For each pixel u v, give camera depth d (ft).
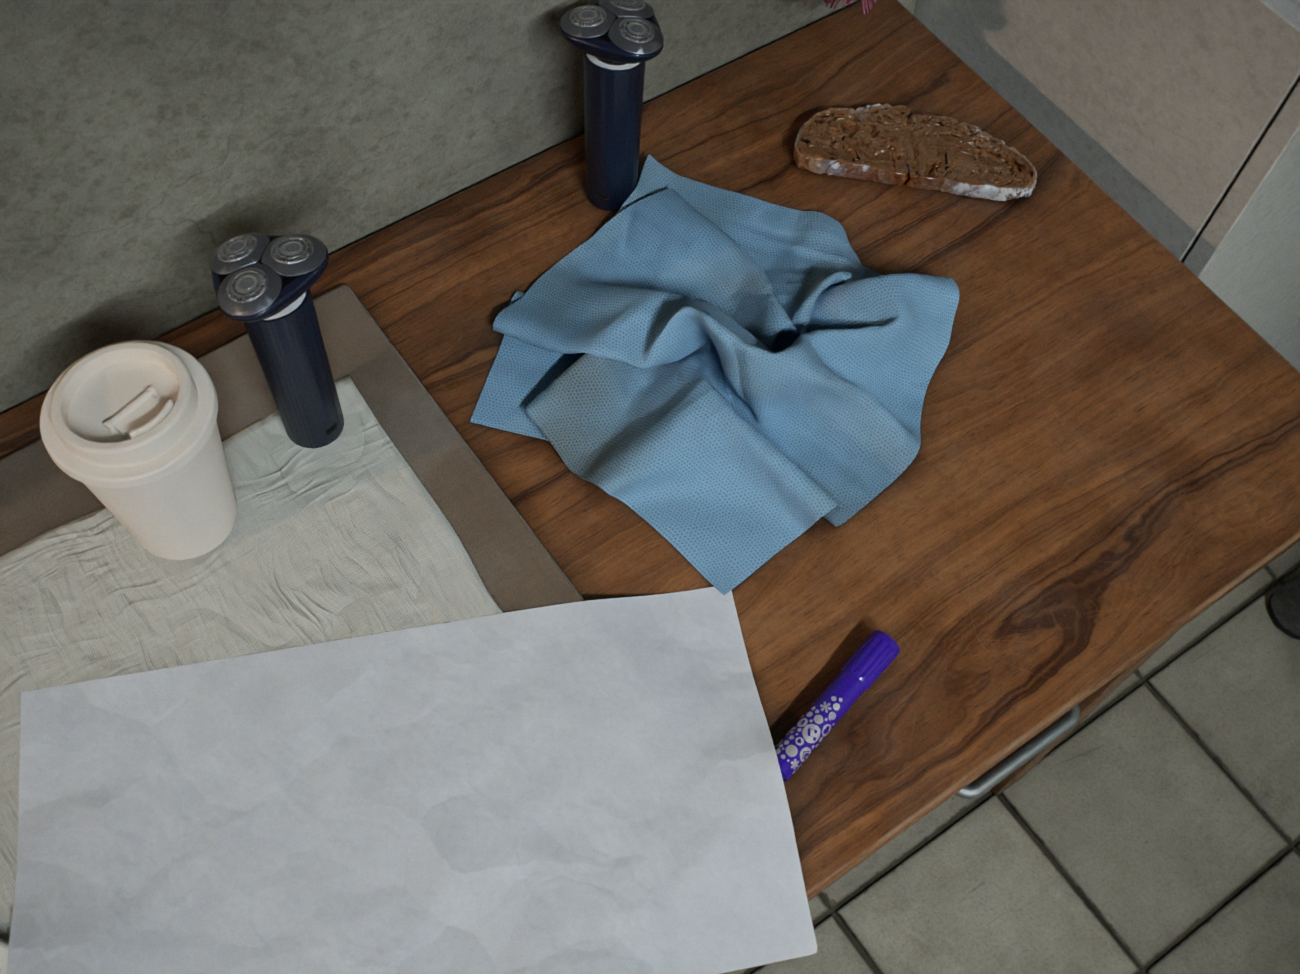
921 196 3.109
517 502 2.679
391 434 2.711
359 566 2.564
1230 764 5.071
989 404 2.835
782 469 2.610
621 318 2.766
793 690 2.507
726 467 2.674
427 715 2.423
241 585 2.536
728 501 2.687
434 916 2.253
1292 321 4.422
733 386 2.731
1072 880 4.844
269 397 2.743
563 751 2.394
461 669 2.467
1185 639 5.316
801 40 3.344
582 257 2.979
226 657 2.465
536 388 2.800
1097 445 2.795
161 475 2.207
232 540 2.581
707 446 2.654
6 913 2.230
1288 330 4.524
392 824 2.325
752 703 2.470
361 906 2.255
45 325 2.649
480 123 2.956
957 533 2.682
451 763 2.381
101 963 2.170
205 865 2.279
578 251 2.986
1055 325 2.942
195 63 2.374
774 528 2.665
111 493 2.255
